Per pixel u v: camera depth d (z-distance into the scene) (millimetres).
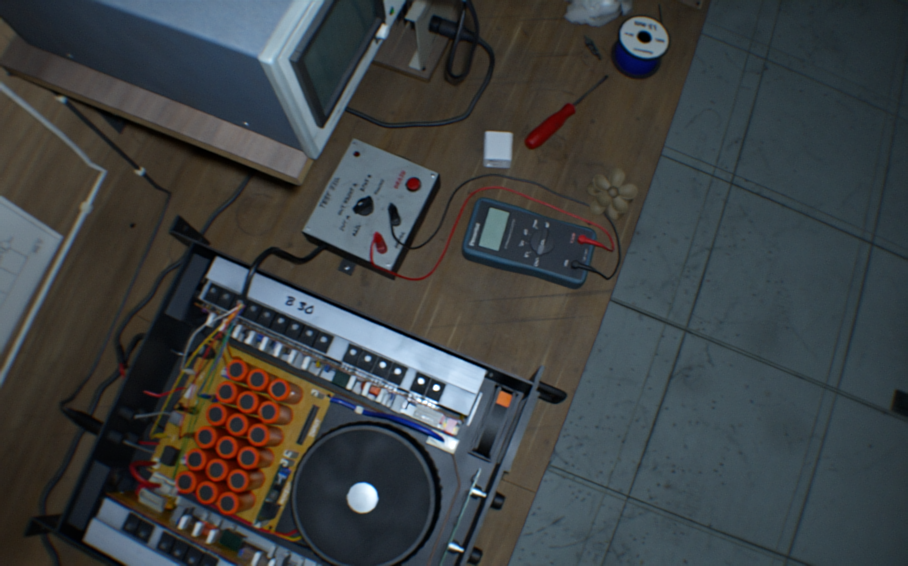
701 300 1911
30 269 822
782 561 1721
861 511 1750
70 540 827
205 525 888
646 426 1821
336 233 1024
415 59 1143
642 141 1122
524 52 1166
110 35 520
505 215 1042
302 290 931
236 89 522
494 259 1027
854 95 2088
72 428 1001
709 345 1877
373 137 1125
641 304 1909
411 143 1121
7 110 687
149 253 1075
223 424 918
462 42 1172
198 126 623
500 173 1107
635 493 1774
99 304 1008
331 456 881
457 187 1101
